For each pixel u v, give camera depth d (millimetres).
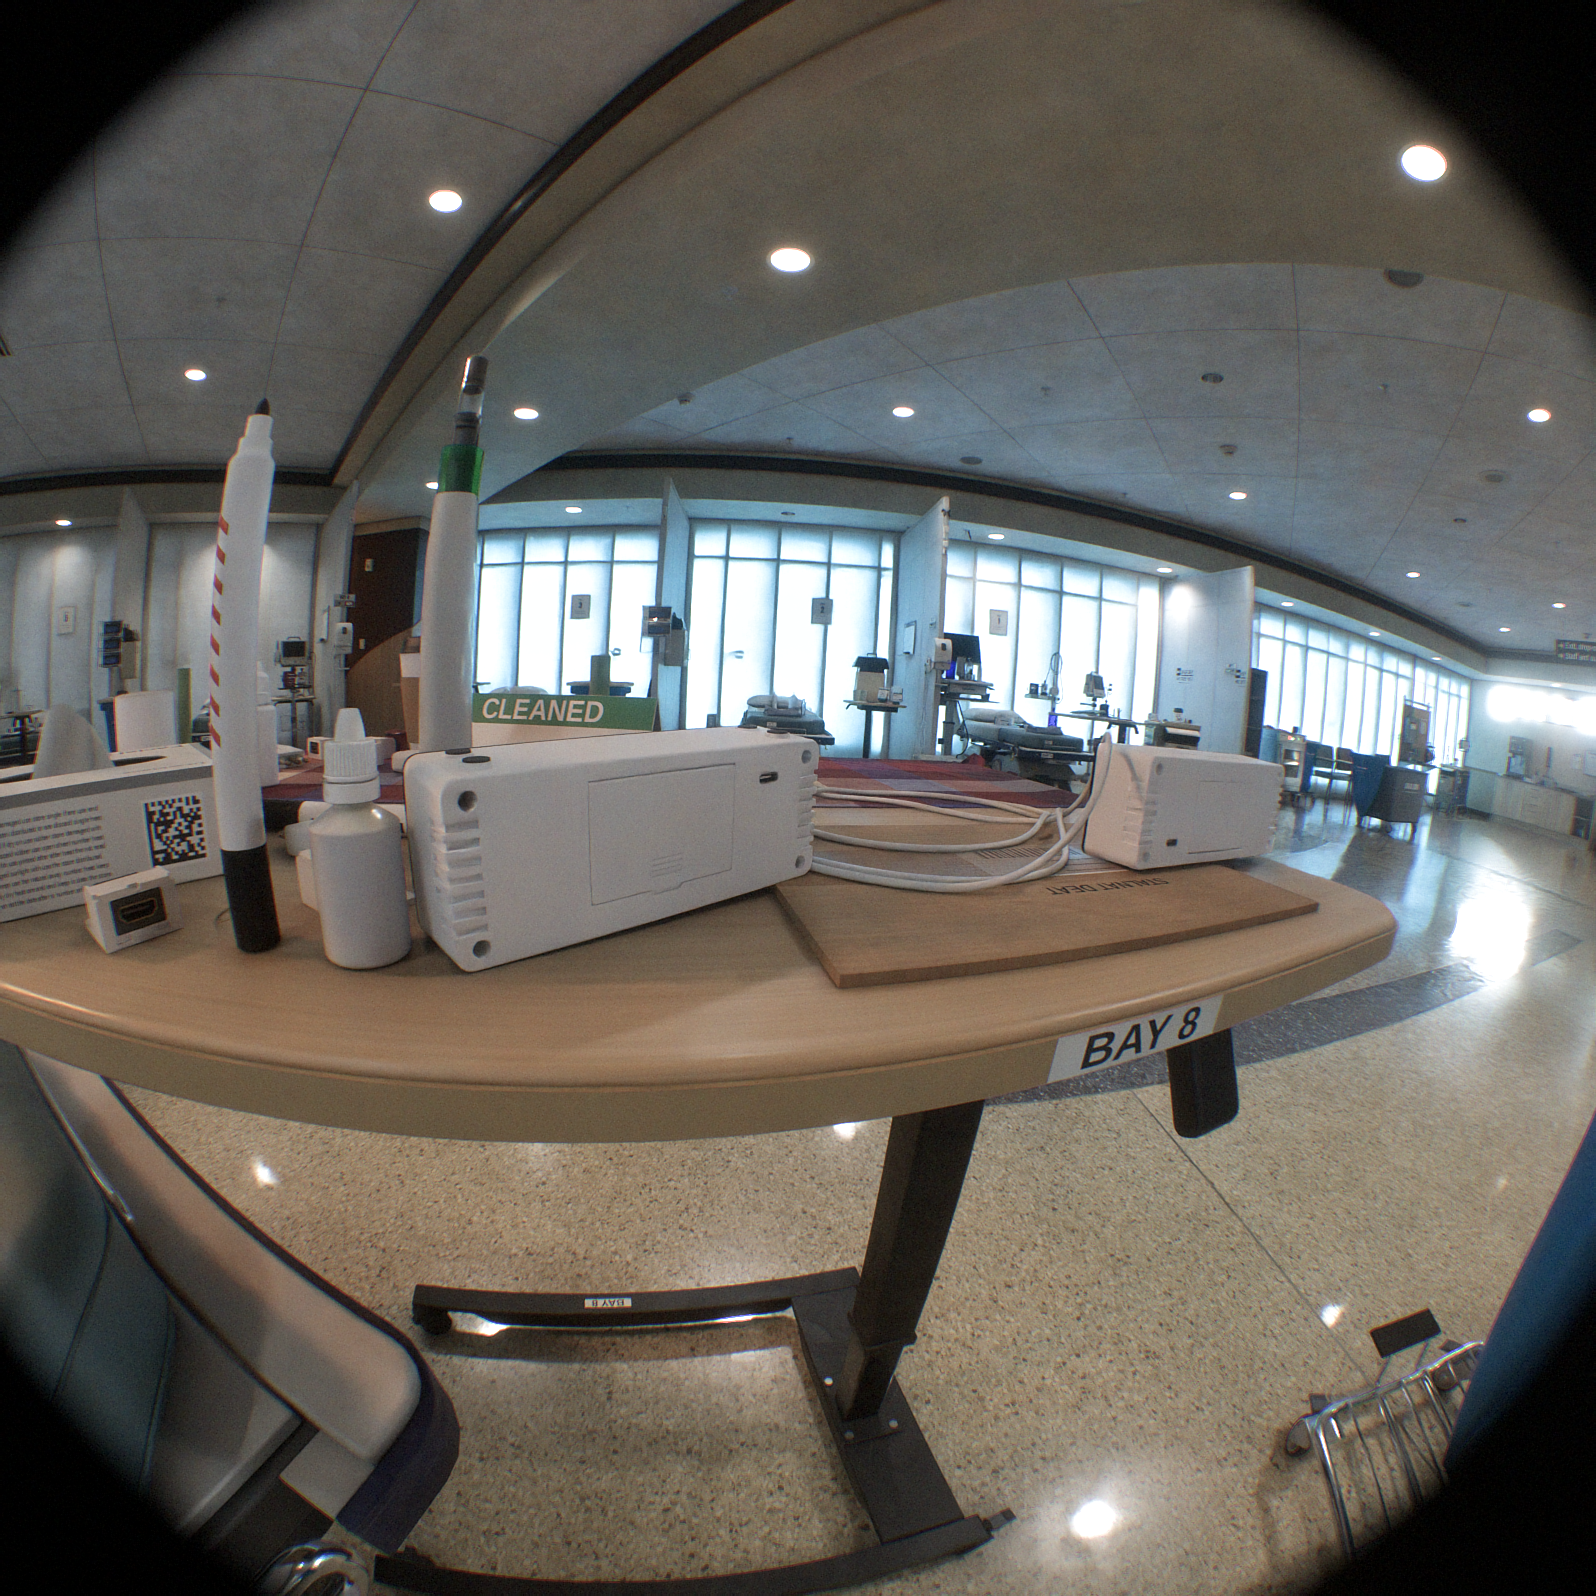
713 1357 703
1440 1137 870
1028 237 1659
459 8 673
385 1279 712
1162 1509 337
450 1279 758
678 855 197
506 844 154
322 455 4861
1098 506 6104
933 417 4715
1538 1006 1242
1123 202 1299
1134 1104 1335
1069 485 5870
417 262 2261
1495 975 1610
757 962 176
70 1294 78
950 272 2006
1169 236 1394
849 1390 535
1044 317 2881
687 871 201
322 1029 112
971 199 1503
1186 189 1112
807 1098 128
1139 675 7375
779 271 2126
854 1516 430
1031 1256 901
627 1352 693
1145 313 2539
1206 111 730
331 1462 129
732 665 7153
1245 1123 1179
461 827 145
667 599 5645
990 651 7248
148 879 129
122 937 116
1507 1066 1003
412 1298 693
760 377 4208
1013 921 203
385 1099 106
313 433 4268
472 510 217
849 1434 517
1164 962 177
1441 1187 713
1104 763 244
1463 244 566
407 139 1301
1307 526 5054
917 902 220
